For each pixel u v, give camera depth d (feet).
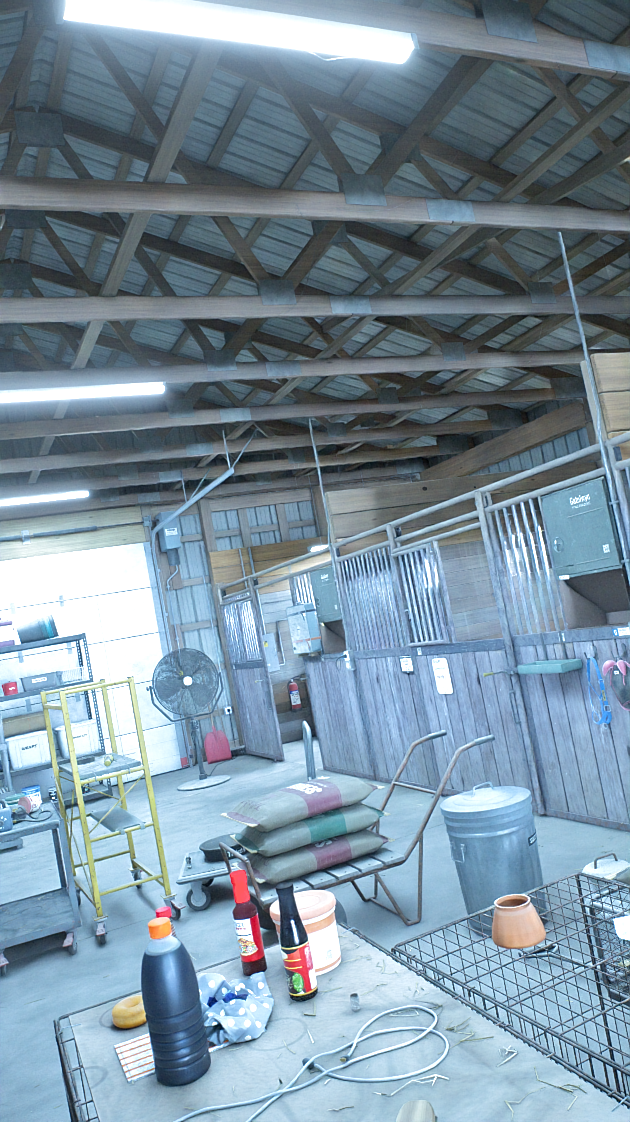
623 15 16.018
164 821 25.427
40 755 31.018
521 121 19.145
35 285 27.547
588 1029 9.372
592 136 16.398
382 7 9.444
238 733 37.314
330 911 6.272
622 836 15.912
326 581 26.876
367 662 25.110
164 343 32.868
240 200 12.886
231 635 35.915
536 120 18.876
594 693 16.464
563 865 14.951
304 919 6.130
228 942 14.265
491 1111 4.117
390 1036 5.053
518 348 24.819
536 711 18.173
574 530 16.330
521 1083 4.306
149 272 20.684
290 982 5.766
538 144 19.801
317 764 30.560
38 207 11.610
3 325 30.864
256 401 37.762
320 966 6.147
